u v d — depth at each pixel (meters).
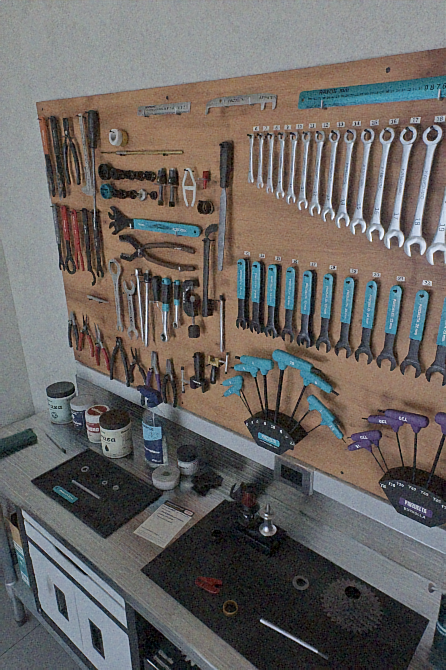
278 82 1.016
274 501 1.396
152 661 1.256
